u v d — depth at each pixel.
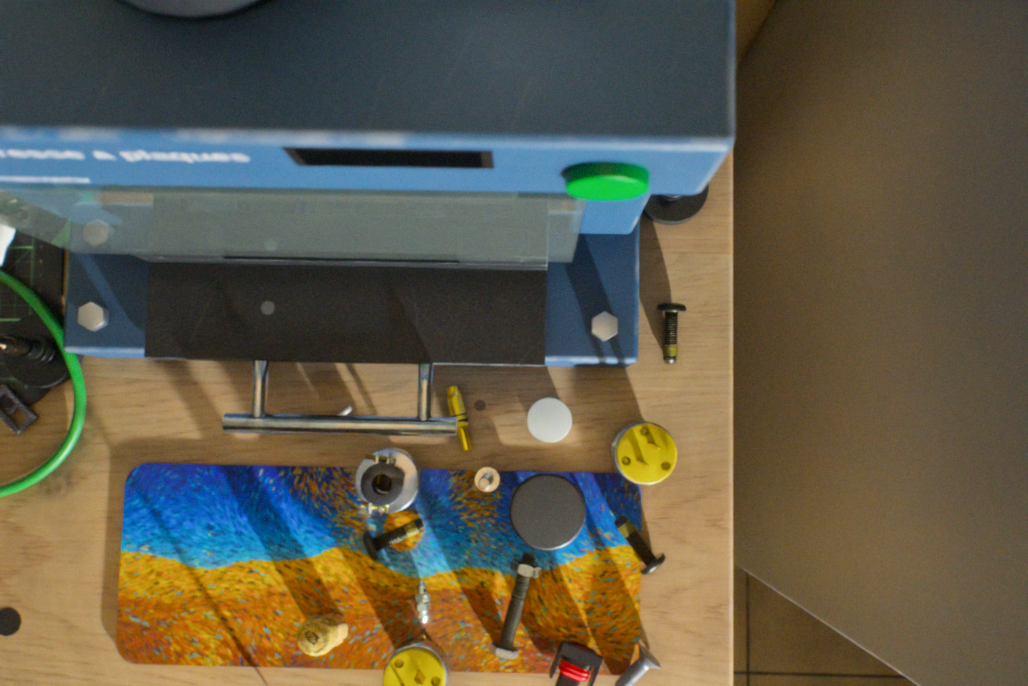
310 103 0.284
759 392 0.960
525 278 0.529
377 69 0.285
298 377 0.588
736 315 1.077
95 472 0.583
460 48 0.285
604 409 0.584
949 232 0.526
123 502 0.581
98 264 0.545
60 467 0.584
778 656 1.443
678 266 0.592
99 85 0.285
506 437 0.583
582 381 0.585
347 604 0.571
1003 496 0.460
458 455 0.582
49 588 0.577
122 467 0.583
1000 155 0.470
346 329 0.528
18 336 0.550
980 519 0.483
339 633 0.557
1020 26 0.452
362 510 0.577
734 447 1.074
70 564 0.578
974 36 0.500
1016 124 0.454
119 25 0.287
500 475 0.578
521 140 0.283
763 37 0.973
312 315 0.528
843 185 0.709
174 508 0.578
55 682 0.572
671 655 0.569
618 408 0.584
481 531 0.575
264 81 0.285
